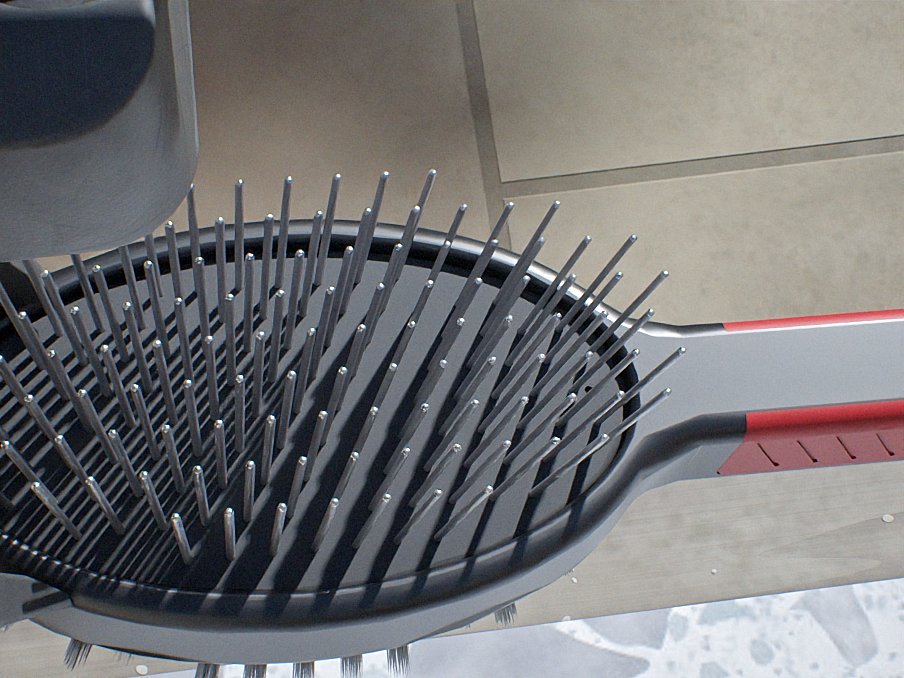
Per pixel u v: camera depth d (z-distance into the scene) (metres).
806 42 1.452
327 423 0.331
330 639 0.333
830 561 0.500
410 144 1.423
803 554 0.501
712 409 0.351
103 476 0.332
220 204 1.407
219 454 0.319
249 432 0.338
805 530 0.503
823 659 0.491
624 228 1.403
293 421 0.340
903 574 0.499
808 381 0.356
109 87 0.184
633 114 1.432
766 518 0.504
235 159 1.418
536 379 0.351
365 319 0.351
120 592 0.322
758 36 1.453
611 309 0.357
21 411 0.335
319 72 1.441
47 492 0.324
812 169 1.418
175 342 0.344
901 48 1.451
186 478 0.334
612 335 0.354
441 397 0.346
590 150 1.422
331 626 0.327
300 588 0.329
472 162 1.419
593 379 0.353
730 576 0.499
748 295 1.387
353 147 1.422
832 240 1.401
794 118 1.432
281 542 0.332
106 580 0.323
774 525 0.503
